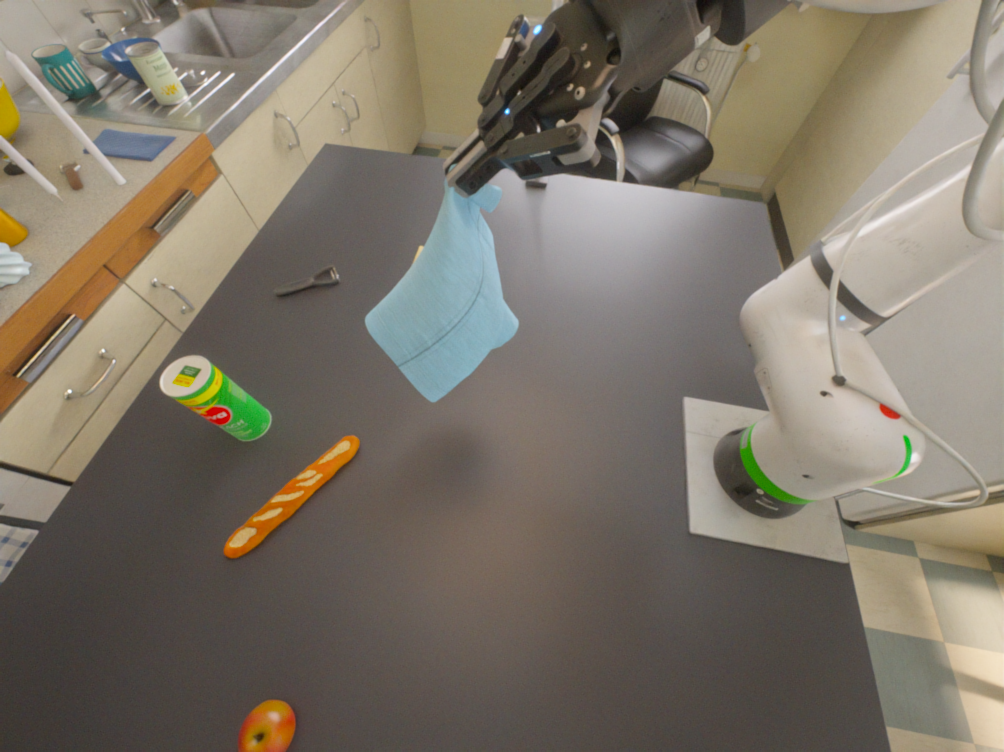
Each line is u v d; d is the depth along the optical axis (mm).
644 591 575
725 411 713
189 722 488
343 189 1031
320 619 548
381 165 1088
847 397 455
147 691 502
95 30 1115
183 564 578
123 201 795
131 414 697
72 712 489
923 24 1359
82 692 499
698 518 617
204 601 555
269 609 553
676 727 497
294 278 869
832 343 455
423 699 506
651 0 181
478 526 616
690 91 1925
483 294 334
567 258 919
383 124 1850
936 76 1277
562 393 738
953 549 1329
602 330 815
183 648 527
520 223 978
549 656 533
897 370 1223
